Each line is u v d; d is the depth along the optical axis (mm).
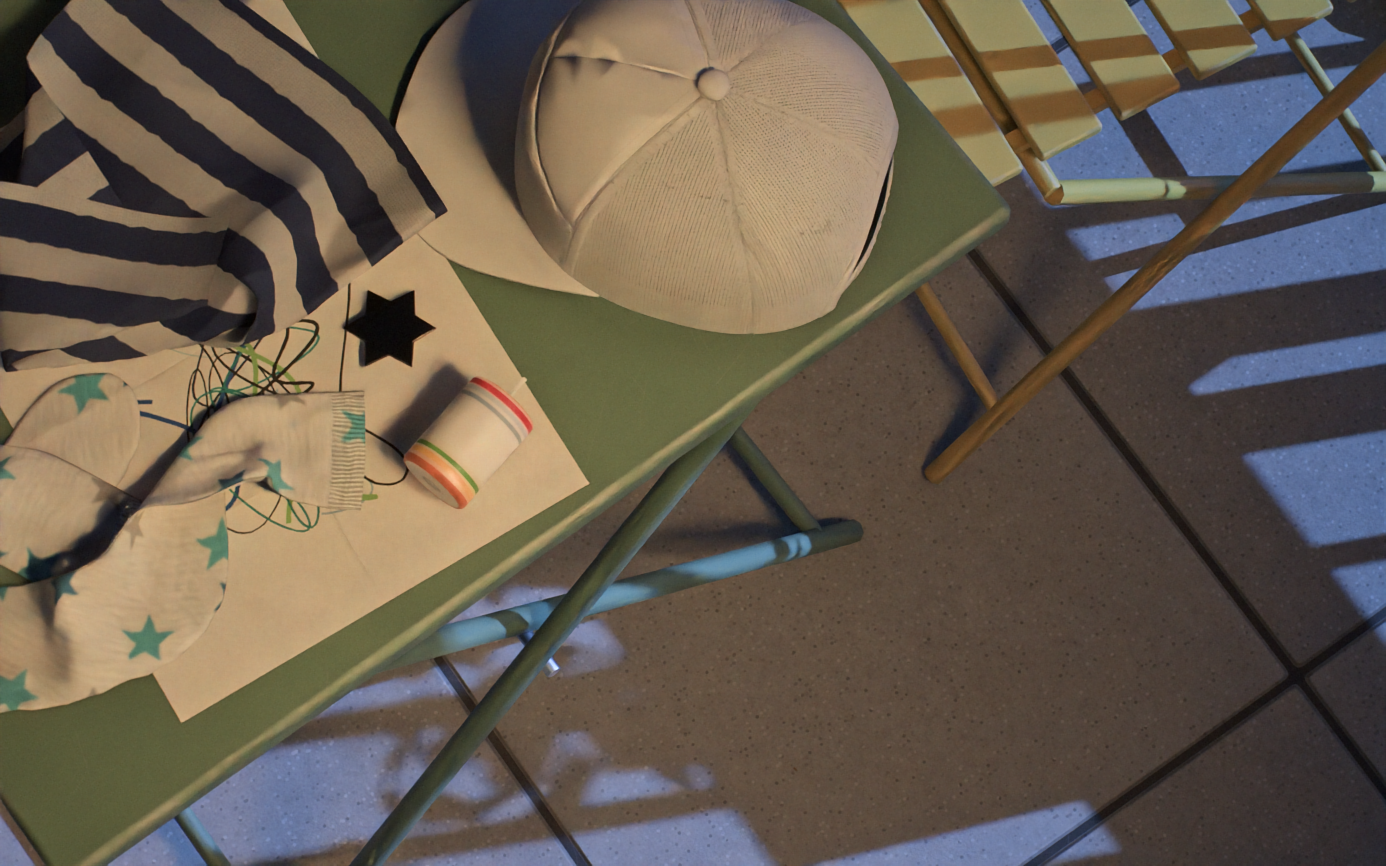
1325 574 2393
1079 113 2016
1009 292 2465
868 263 1713
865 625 2386
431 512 1673
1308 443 2425
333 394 1691
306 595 1660
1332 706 2362
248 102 1744
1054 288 2466
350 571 1664
